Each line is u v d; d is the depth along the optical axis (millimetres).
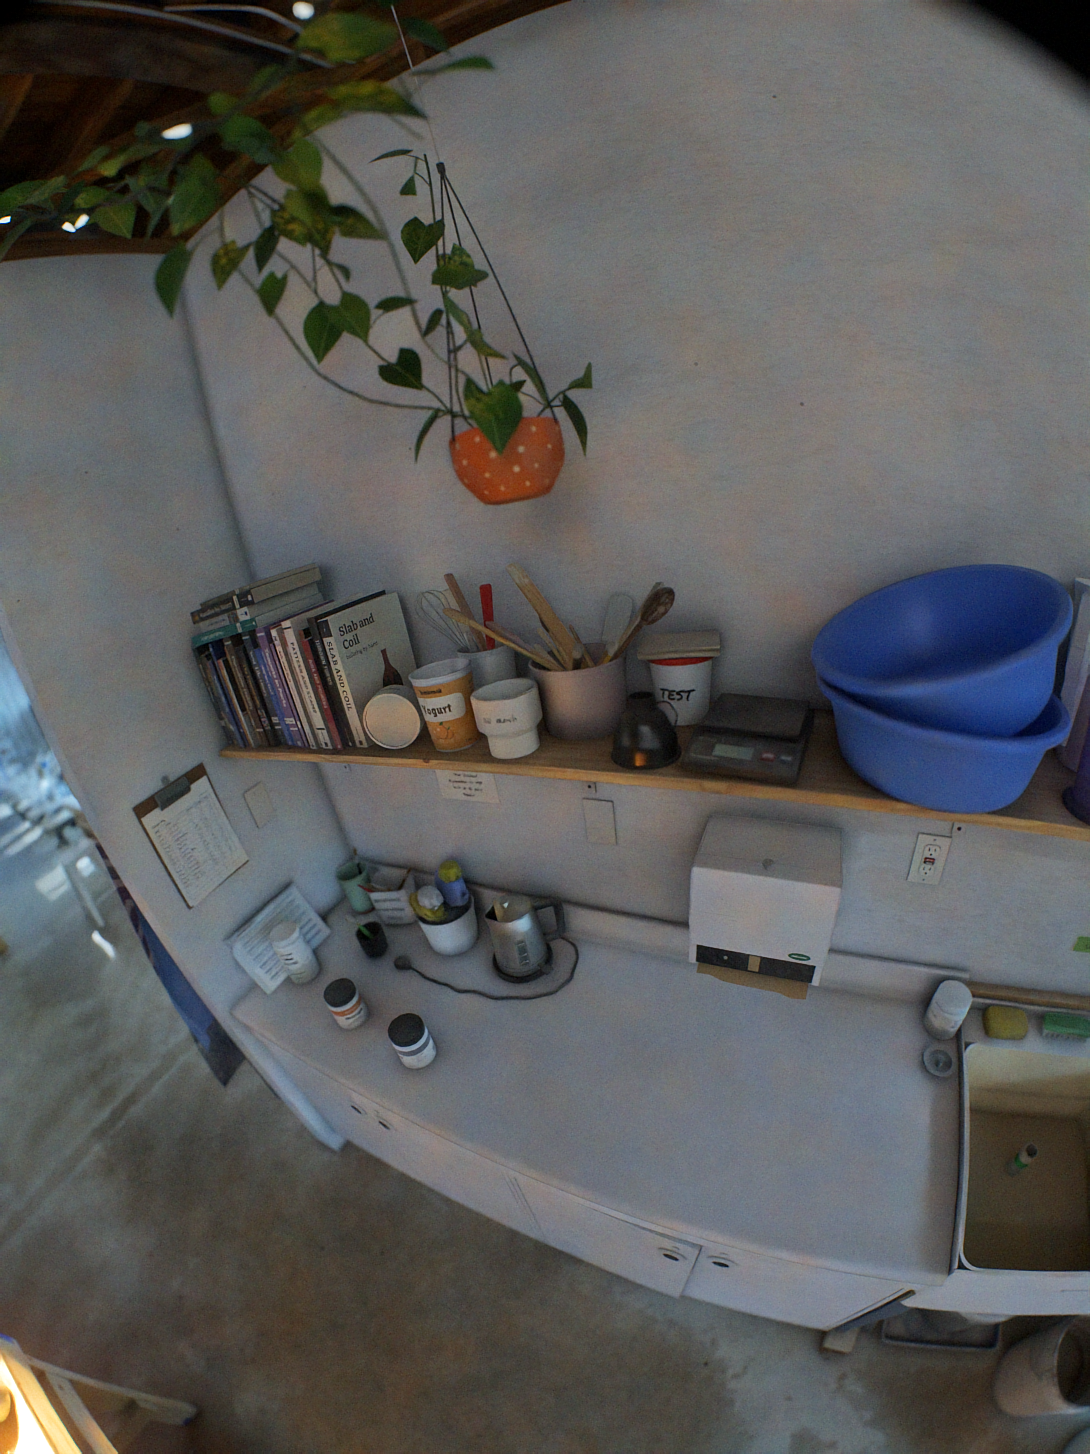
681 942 1267
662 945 1305
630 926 1324
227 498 1197
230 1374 1103
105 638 1009
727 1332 1081
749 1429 805
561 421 767
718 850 957
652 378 657
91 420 814
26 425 686
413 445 912
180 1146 1944
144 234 920
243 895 1458
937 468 519
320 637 964
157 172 180
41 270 515
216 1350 1176
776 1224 713
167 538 1084
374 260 681
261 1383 1087
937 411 469
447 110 412
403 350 486
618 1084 1042
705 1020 1123
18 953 3559
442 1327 1262
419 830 1564
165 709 1181
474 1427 968
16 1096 2217
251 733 1252
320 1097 1578
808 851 895
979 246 259
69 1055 2486
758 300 502
